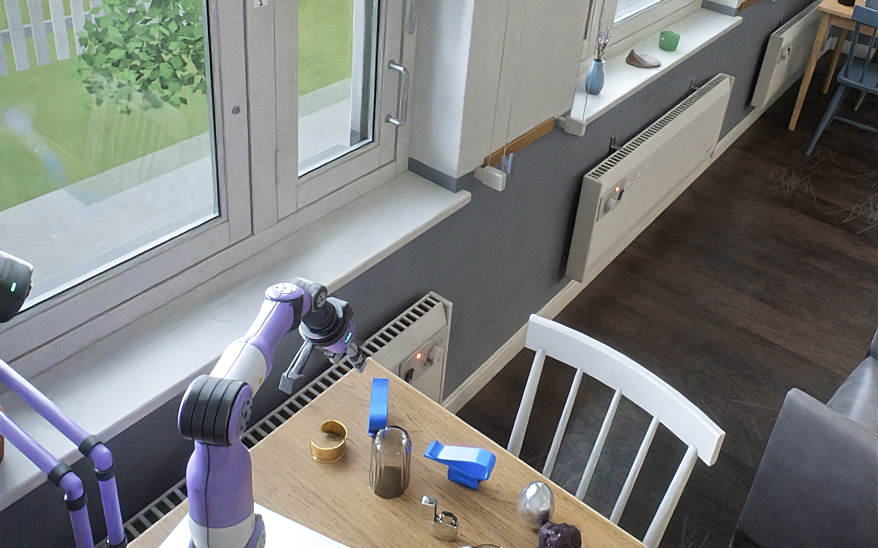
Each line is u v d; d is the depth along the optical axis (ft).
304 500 4.033
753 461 7.511
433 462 4.319
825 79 15.825
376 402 4.382
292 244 5.392
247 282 4.996
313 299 3.393
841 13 12.953
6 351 3.992
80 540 3.057
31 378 4.156
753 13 11.814
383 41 5.648
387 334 5.732
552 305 8.856
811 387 8.475
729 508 7.018
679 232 10.887
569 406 4.934
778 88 13.780
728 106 12.542
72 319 4.255
